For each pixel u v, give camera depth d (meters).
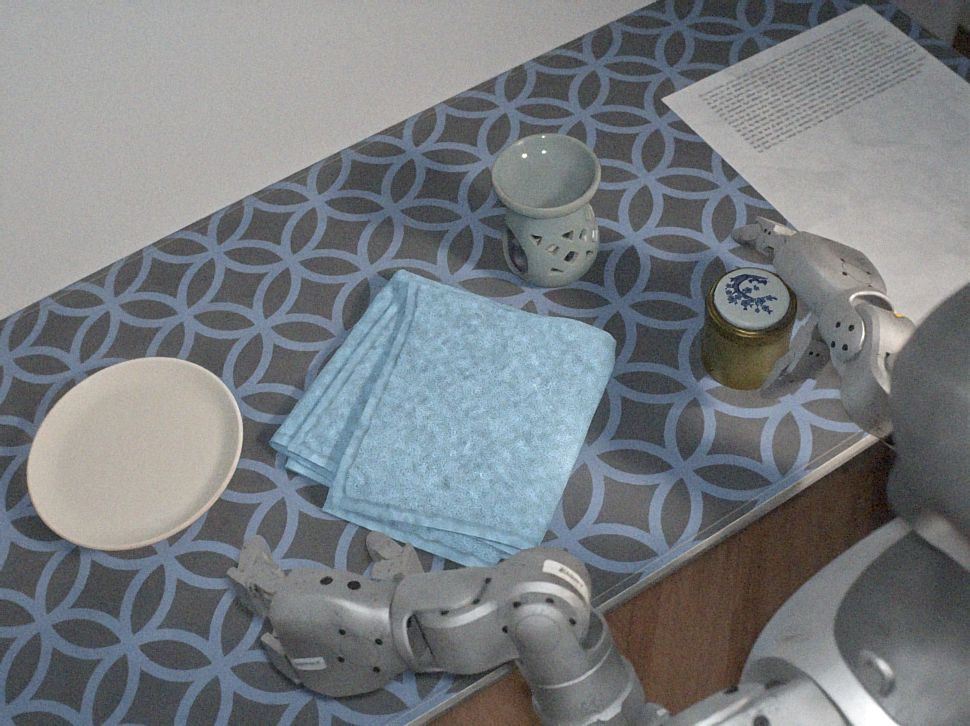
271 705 0.899
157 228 1.191
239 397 1.076
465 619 0.653
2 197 1.060
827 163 1.175
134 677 0.923
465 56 1.253
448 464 0.978
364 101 1.222
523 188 1.052
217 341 1.117
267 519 0.998
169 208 1.181
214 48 1.073
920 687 0.504
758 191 1.161
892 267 1.089
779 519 1.798
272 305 1.137
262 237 1.191
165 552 0.988
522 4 1.242
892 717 0.505
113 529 0.996
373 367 1.058
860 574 0.553
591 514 0.970
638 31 1.323
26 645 0.948
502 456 0.977
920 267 1.086
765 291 0.974
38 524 1.016
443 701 0.889
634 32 1.322
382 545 0.774
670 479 0.982
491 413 1.003
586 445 1.010
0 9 0.928
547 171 1.062
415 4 1.164
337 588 0.693
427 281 1.109
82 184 1.100
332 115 1.211
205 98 1.108
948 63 1.247
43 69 0.990
